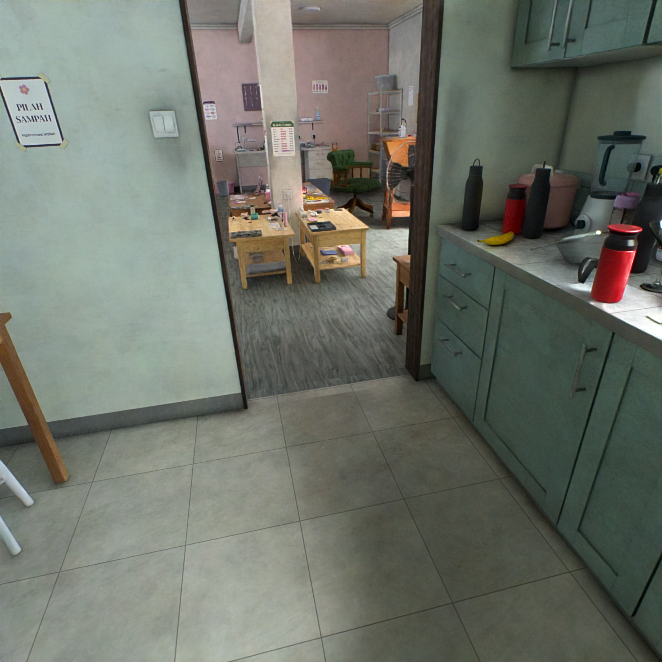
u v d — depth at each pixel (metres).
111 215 1.646
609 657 1.138
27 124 1.464
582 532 1.307
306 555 1.432
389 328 2.913
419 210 1.988
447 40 1.638
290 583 1.348
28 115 1.454
